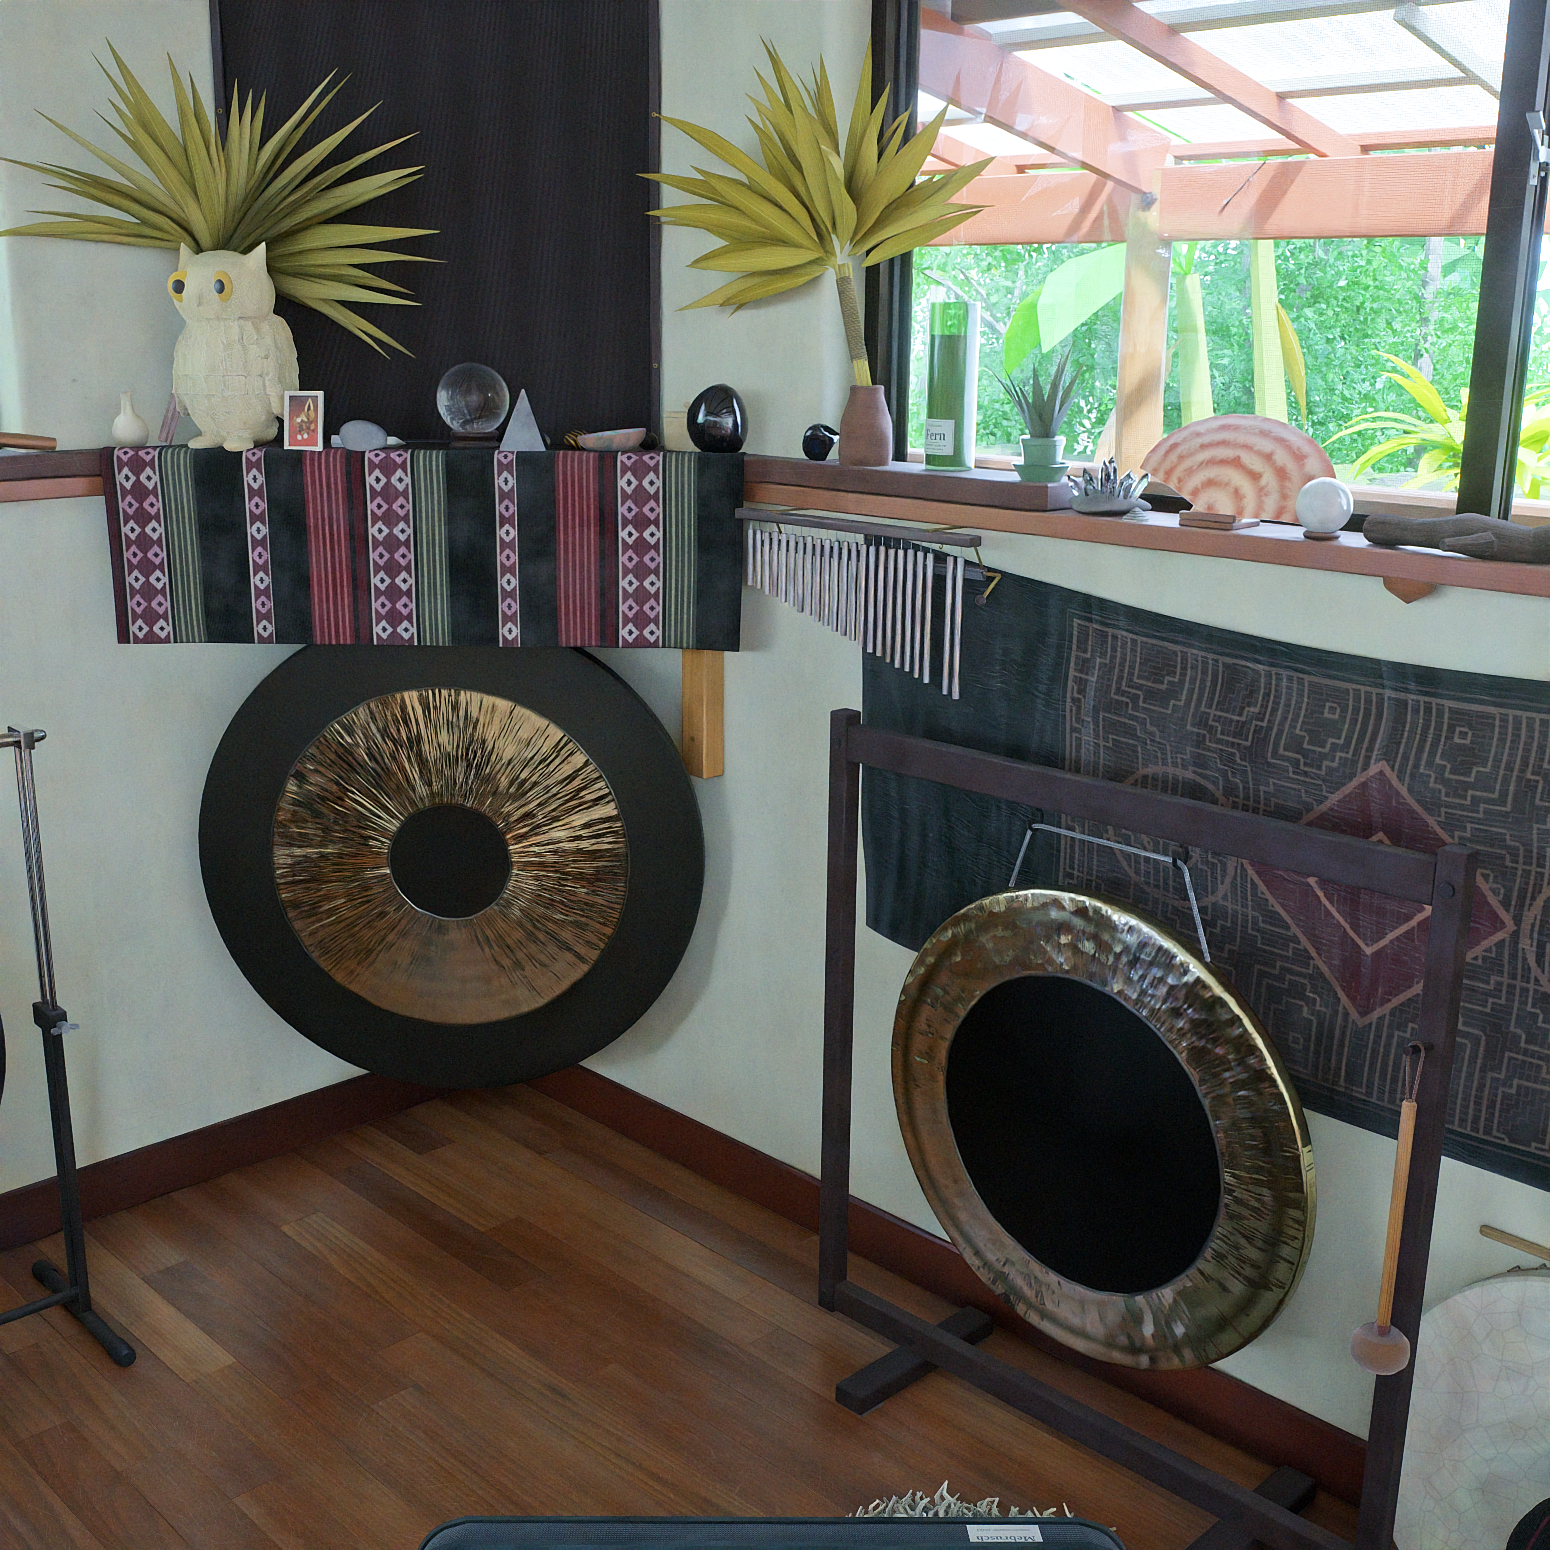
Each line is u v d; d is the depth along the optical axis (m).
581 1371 2.379
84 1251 2.441
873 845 2.506
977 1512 2.049
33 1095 2.657
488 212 2.600
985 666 2.297
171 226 2.445
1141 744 2.144
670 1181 2.905
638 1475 2.166
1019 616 2.244
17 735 2.245
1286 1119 1.892
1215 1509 2.044
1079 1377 2.378
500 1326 2.482
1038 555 2.222
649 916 2.709
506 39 2.537
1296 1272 1.929
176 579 2.510
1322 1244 2.100
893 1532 1.209
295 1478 2.151
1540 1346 1.839
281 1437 2.229
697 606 2.518
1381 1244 2.042
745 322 2.519
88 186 2.348
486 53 2.542
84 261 2.471
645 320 2.642
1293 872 2.016
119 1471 2.159
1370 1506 1.889
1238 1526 2.025
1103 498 2.120
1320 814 1.992
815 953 2.647
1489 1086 1.898
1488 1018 1.895
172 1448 2.203
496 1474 2.164
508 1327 2.480
